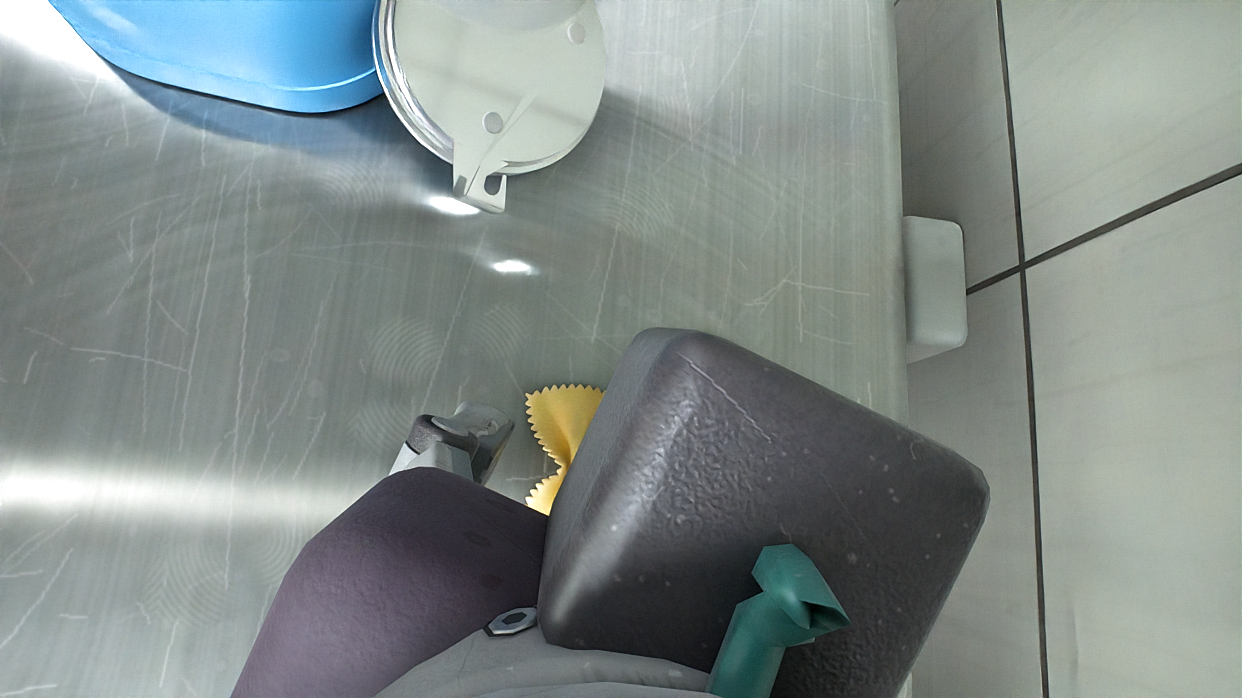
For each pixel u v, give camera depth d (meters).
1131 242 0.230
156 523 0.159
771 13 0.217
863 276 0.202
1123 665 0.217
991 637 0.277
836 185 0.207
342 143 0.186
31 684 0.149
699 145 0.203
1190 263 0.208
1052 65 0.275
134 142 0.177
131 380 0.165
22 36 0.179
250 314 0.173
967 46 0.335
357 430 0.171
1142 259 0.225
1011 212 0.293
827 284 0.199
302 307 0.175
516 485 0.174
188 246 0.174
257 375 0.170
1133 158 0.232
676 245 0.195
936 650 0.311
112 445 0.161
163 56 0.171
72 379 0.163
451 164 0.190
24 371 0.161
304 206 0.181
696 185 0.200
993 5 0.316
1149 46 0.231
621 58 0.205
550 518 0.057
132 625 0.154
